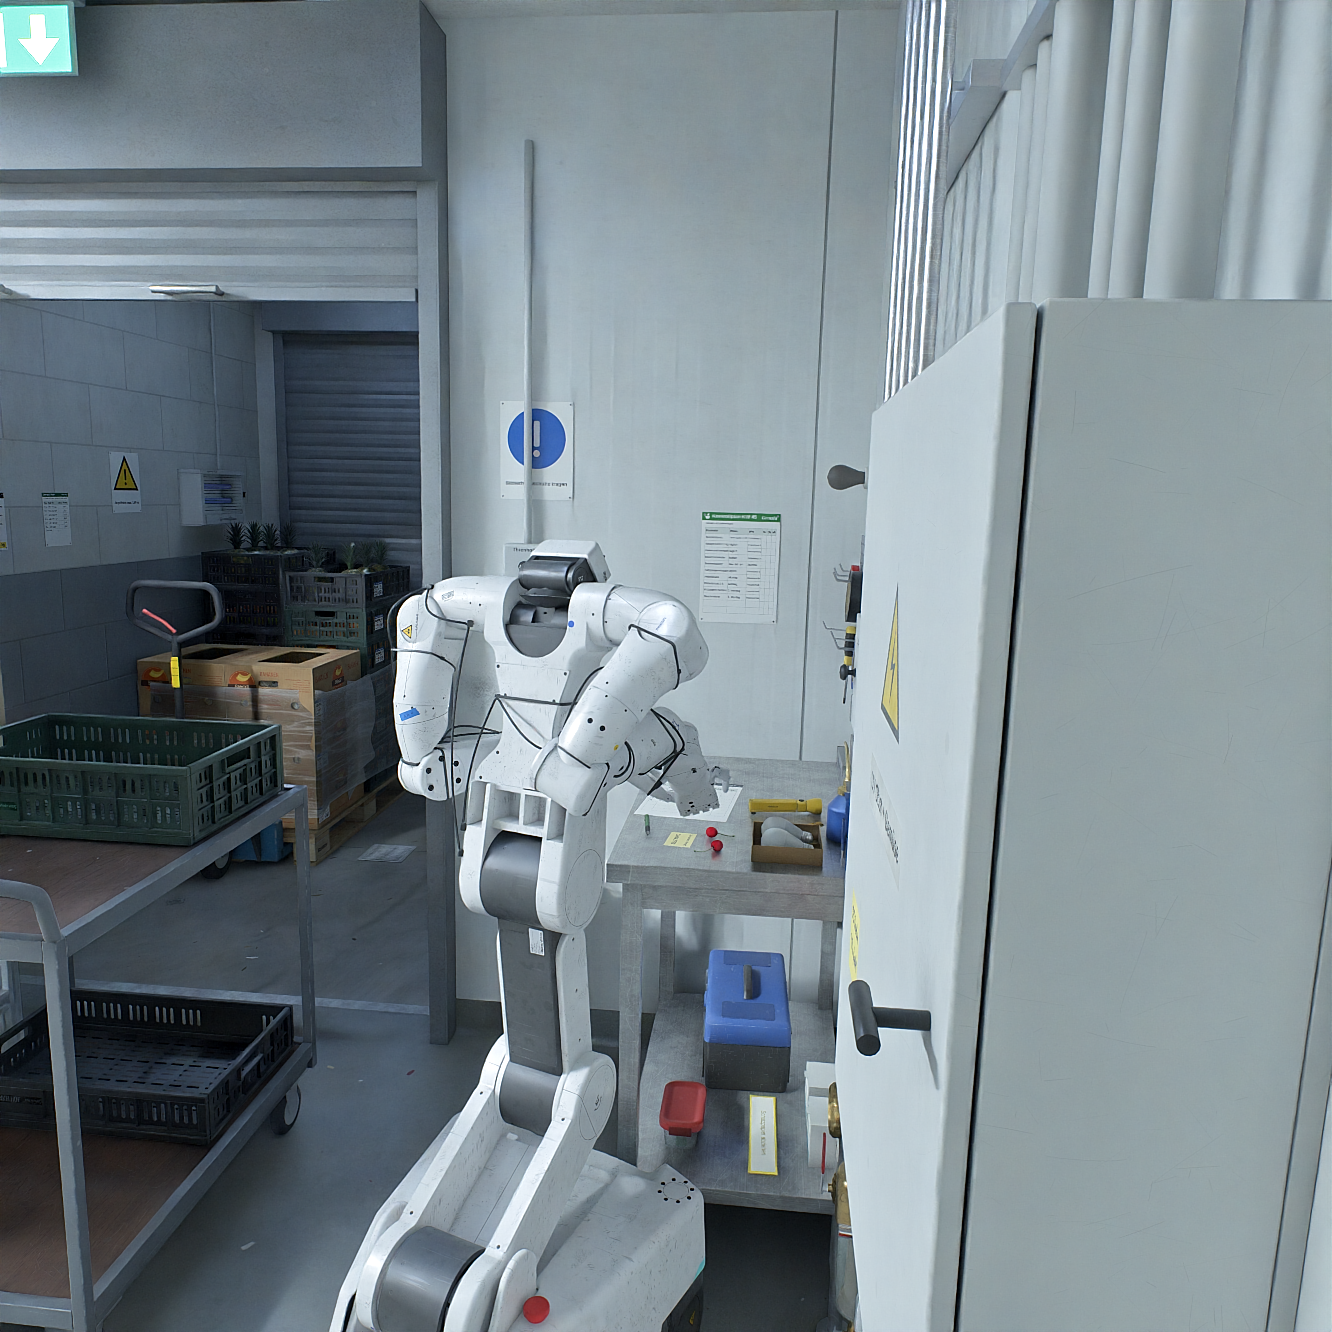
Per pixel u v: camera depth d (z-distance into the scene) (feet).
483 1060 9.493
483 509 9.132
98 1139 7.154
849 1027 3.032
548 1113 5.675
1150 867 1.437
